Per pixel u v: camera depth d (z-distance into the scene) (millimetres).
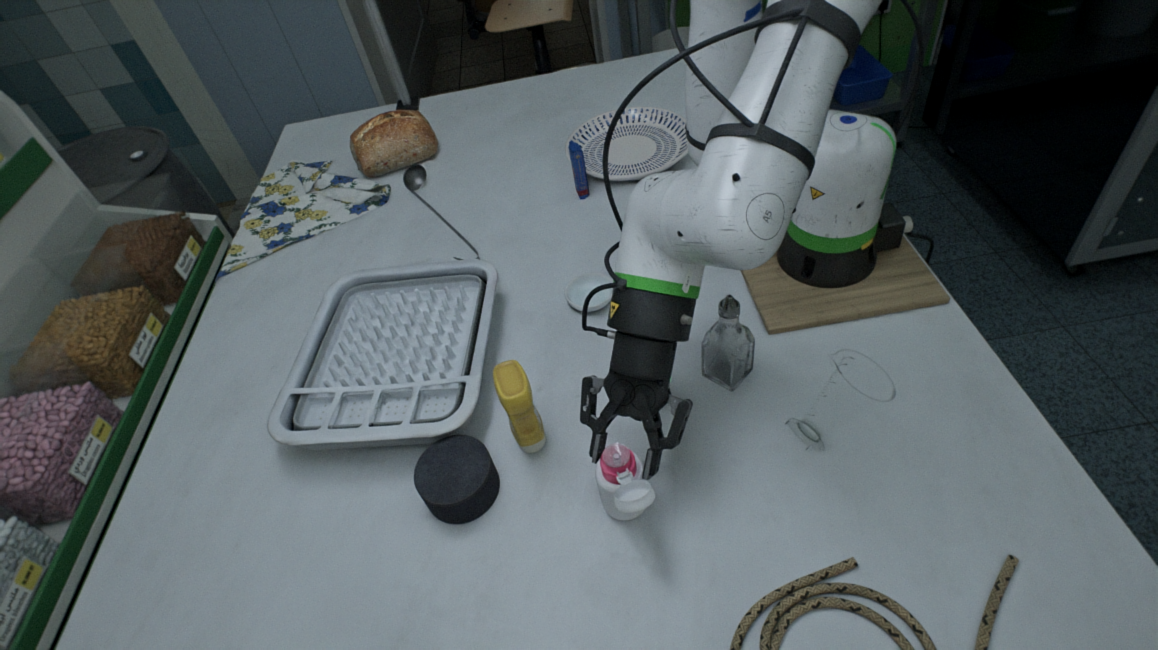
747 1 832
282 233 1390
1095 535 718
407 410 899
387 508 881
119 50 2479
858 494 793
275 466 960
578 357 1018
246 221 1435
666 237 673
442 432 862
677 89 1569
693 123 977
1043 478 771
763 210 589
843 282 1011
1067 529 727
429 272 1121
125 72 2538
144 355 1303
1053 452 792
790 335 983
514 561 801
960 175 2318
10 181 1327
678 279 716
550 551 802
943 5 2689
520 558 802
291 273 1289
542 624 743
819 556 748
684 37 2491
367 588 805
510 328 1086
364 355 1036
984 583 701
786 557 753
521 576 786
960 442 820
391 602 788
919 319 966
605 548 794
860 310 979
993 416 838
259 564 851
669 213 655
